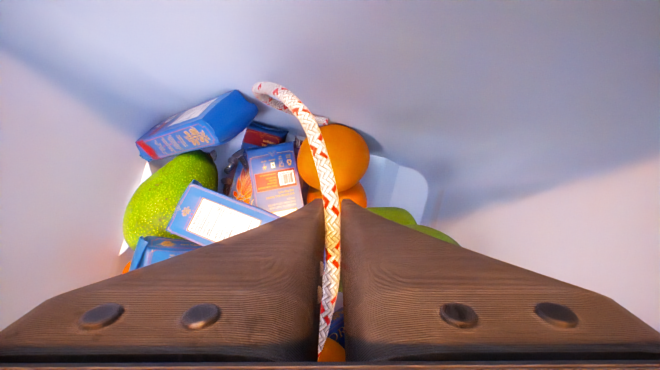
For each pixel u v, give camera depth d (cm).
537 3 7.7
